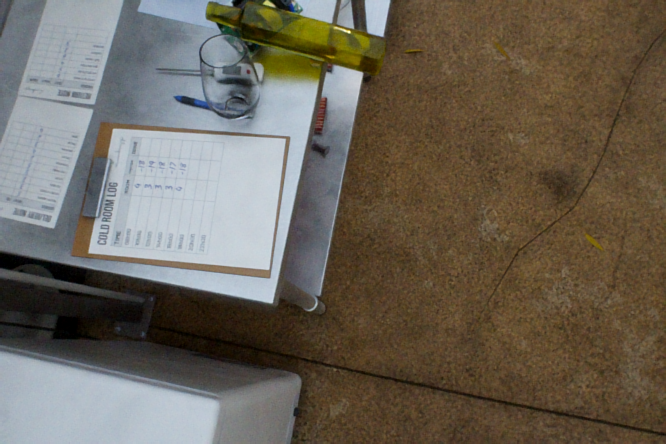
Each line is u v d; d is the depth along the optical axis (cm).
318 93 89.7
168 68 91.7
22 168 91.5
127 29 95.5
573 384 153.0
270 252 83.1
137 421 79.9
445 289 162.7
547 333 156.8
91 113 92.4
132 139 90.0
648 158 164.9
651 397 150.1
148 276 84.8
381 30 175.6
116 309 154.5
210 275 83.7
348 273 167.0
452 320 160.5
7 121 93.9
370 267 166.7
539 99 172.9
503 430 152.3
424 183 170.8
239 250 83.7
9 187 90.9
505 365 156.1
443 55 179.9
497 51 178.1
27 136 92.7
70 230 88.0
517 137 170.8
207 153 88.0
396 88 179.1
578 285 158.8
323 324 164.3
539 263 161.4
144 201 87.3
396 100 178.1
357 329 162.9
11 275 111.1
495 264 162.8
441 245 165.8
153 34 94.6
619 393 151.2
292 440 157.8
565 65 174.5
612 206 162.9
